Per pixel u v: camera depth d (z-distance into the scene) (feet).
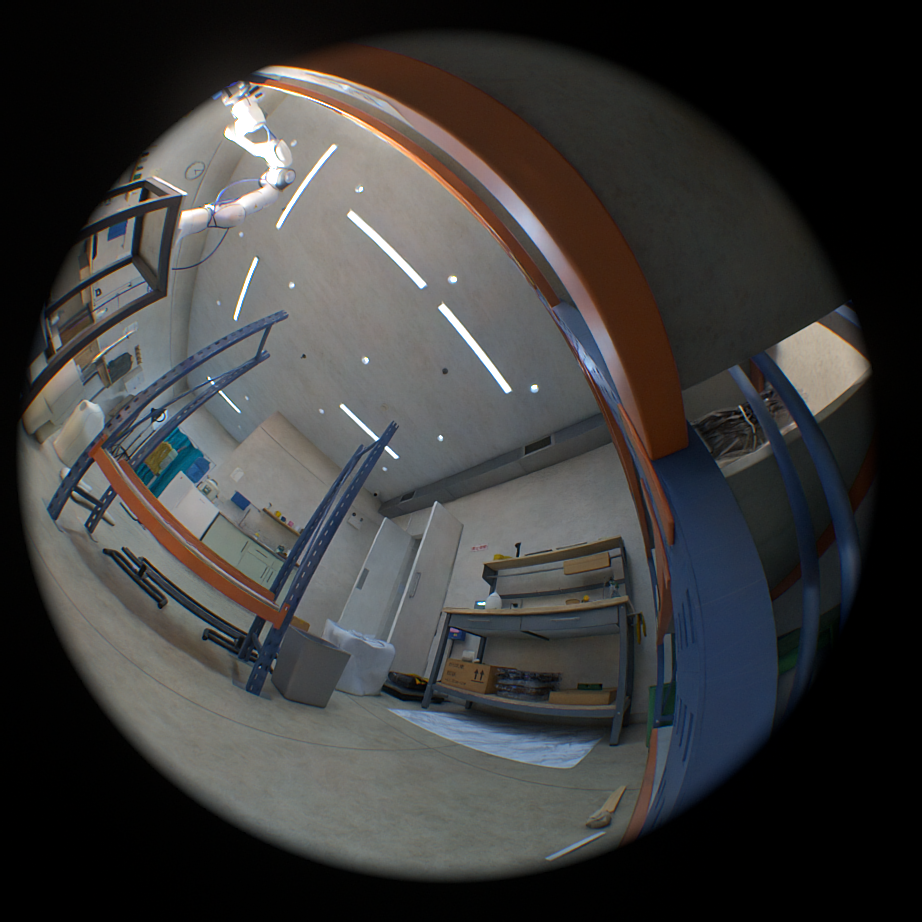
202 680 0.889
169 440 11.084
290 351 9.320
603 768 0.813
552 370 7.607
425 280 6.518
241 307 7.953
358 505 14.417
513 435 9.845
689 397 1.443
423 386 9.271
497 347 7.575
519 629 4.042
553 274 1.246
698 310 0.224
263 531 9.617
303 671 2.019
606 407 1.655
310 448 13.232
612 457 7.474
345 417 11.368
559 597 5.598
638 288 0.173
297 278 6.894
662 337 0.197
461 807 0.507
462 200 1.731
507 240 1.087
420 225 5.285
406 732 2.024
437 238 5.517
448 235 5.402
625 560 4.822
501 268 5.812
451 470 12.144
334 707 2.126
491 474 10.497
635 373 0.237
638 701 2.371
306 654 2.162
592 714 1.991
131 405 1.286
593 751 1.331
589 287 0.193
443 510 9.814
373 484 14.694
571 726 2.715
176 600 2.119
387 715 2.564
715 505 0.196
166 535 1.407
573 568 5.252
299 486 11.958
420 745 1.672
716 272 0.166
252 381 11.130
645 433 0.286
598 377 0.734
